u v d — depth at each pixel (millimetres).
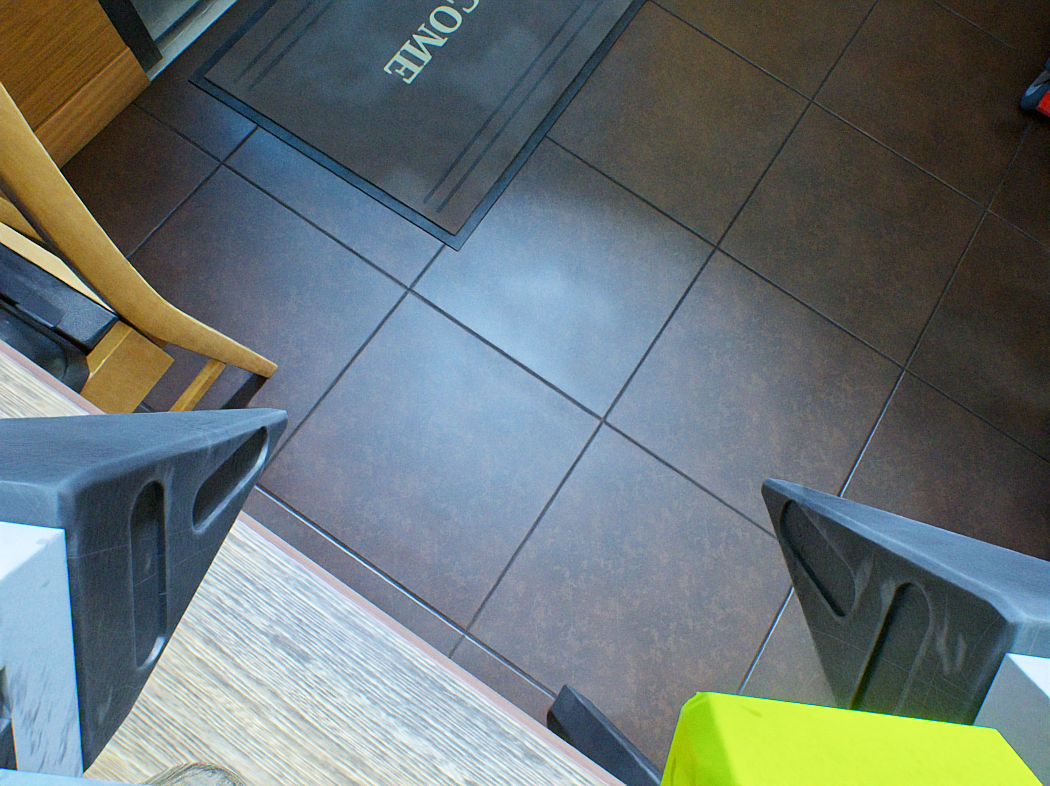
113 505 67
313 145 1174
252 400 1054
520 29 1284
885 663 82
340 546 1011
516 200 1196
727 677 1022
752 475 1110
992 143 1343
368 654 315
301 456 1040
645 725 992
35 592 57
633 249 1196
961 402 1186
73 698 65
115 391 723
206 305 1086
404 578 1009
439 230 1161
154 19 1152
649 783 548
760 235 1231
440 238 1158
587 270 1175
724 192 1247
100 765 292
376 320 1110
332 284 1118
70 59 1025
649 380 1134
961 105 1360
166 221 1116
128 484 69
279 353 1078
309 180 1163
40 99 1021
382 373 1088
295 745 302
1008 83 1388
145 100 1169
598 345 1141
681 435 1114
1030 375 1214
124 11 1073
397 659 316
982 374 1205
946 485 1142
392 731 308
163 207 1122
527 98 1245
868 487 1126
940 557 78
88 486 62
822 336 1190
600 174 1228
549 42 1283
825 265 1229
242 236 1123
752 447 1122
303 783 299
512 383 1107
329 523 1018
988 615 66
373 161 1178
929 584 75
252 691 306
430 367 1099
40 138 1054
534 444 1084
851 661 87
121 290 636
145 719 299
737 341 1170
